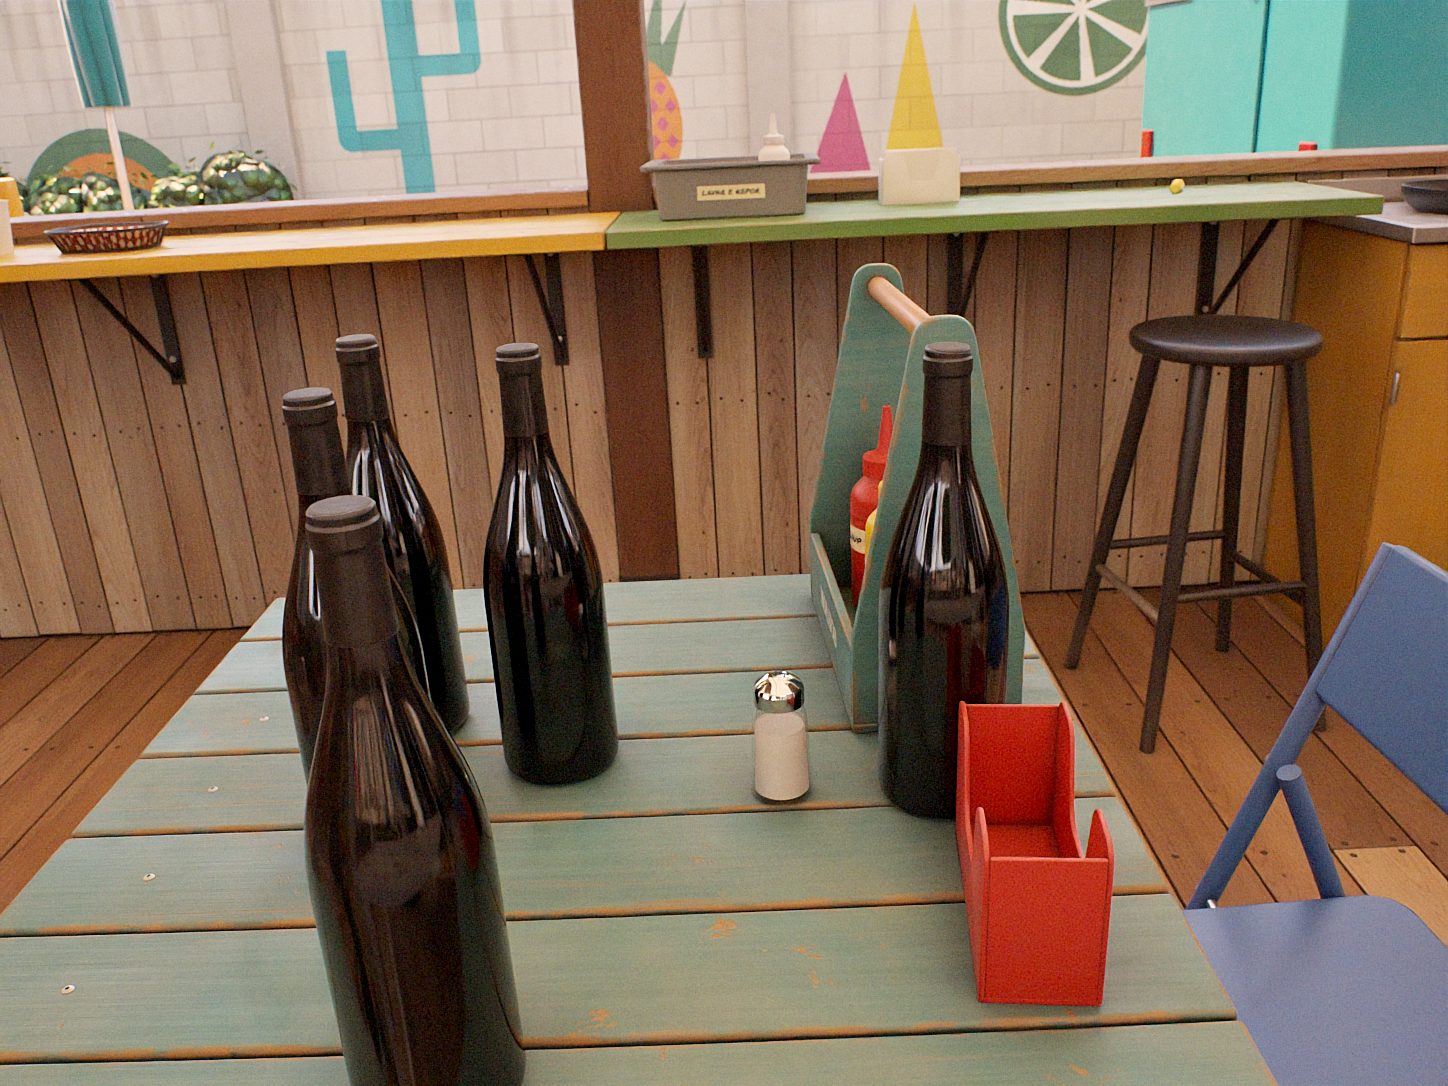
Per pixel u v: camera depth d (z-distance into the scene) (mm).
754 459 2746
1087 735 2266
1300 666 2460
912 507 705
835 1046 578
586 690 792
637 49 2420
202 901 708
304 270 2588
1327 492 2481
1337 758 2135
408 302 2616
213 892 716
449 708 873
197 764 860
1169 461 2748
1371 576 1009
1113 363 2666
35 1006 628
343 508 456
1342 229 2365
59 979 648
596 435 2725
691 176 2250
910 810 754
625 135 2480
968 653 706
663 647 1006
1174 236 2565
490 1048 527
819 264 2587
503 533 758
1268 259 2582
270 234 2461
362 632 465
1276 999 958
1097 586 2407
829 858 720
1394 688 944
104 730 2450
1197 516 2796
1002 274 2593
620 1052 581
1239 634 2613
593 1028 597
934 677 713
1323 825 1941
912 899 682
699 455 2741
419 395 2691
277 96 7500
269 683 978
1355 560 2378
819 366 2668
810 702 904
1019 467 2752
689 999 613
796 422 2725
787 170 2240
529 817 779
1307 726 1050
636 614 1073
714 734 870
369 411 803
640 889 701
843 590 1081
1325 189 2300
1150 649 2567
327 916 490
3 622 2892
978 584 697
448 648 863
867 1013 598
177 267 2192
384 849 475
